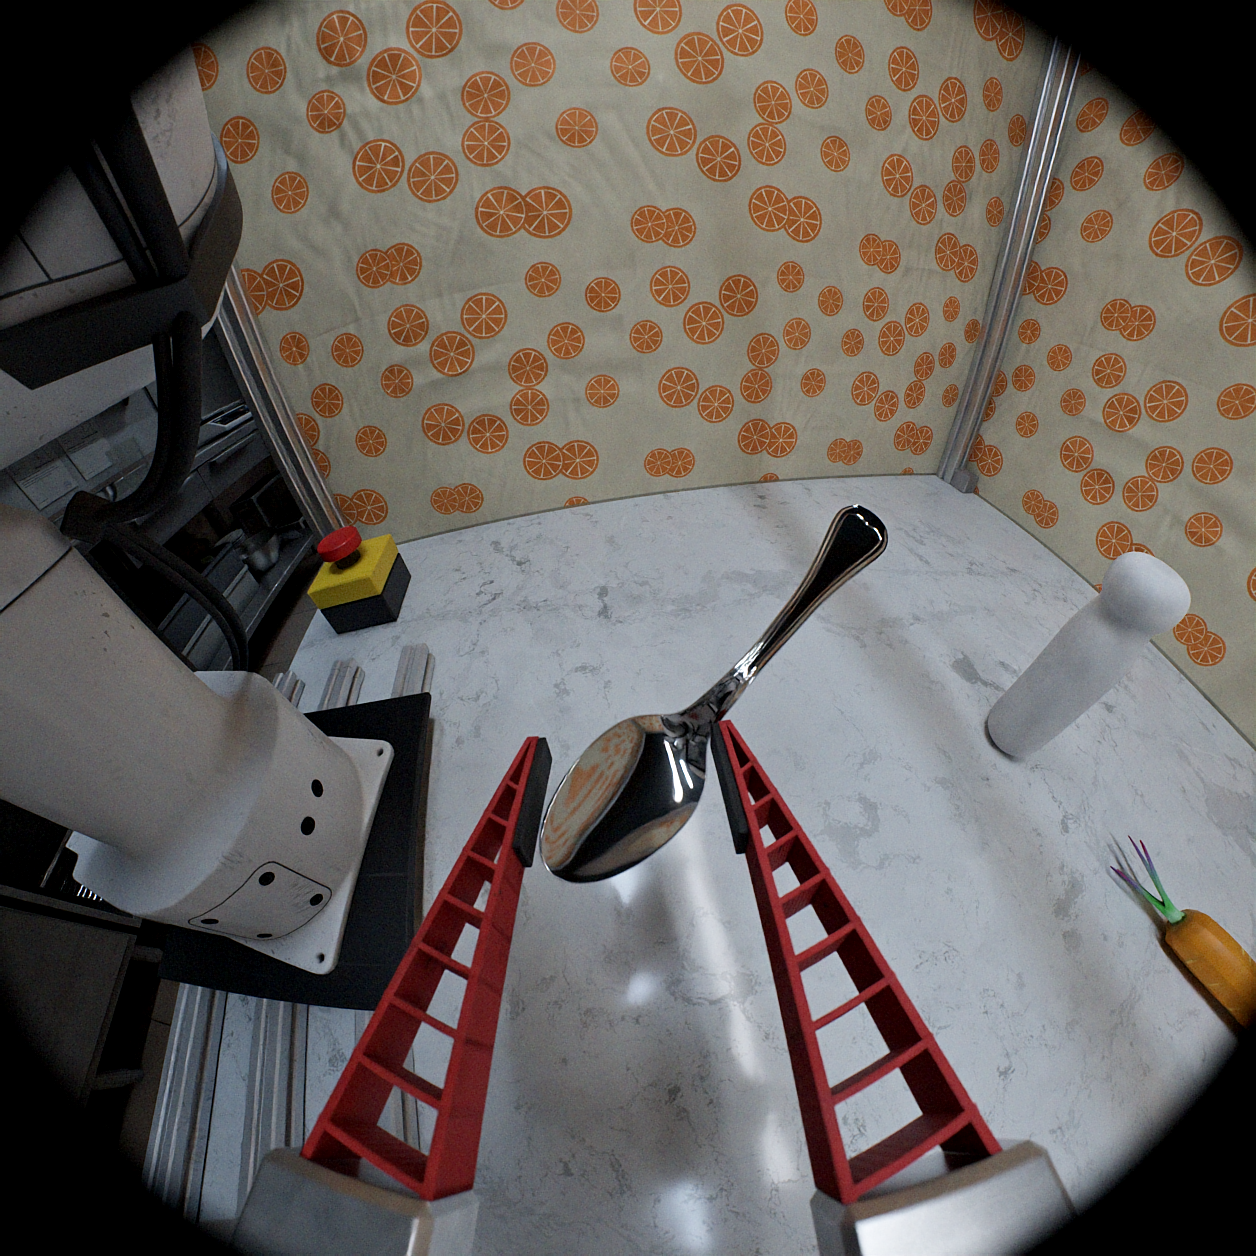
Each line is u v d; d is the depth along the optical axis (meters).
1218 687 0.165
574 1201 0.073
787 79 0.150
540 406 0.348
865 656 0.262
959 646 0.259
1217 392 0.125
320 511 0.335
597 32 0.121
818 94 0.158
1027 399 0.317
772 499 0.427
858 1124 0.084
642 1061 0.116
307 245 0.188
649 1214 0.069
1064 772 0.174
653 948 0.152
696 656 0.274
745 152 0.199
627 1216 0.069
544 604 0.323
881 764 0.205
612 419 0.372
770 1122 0.092
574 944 0.155
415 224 0.205
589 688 0.261
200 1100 0.072
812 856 0.058
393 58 0.109
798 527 0.383
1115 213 0.136
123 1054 0.338
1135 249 0.137
